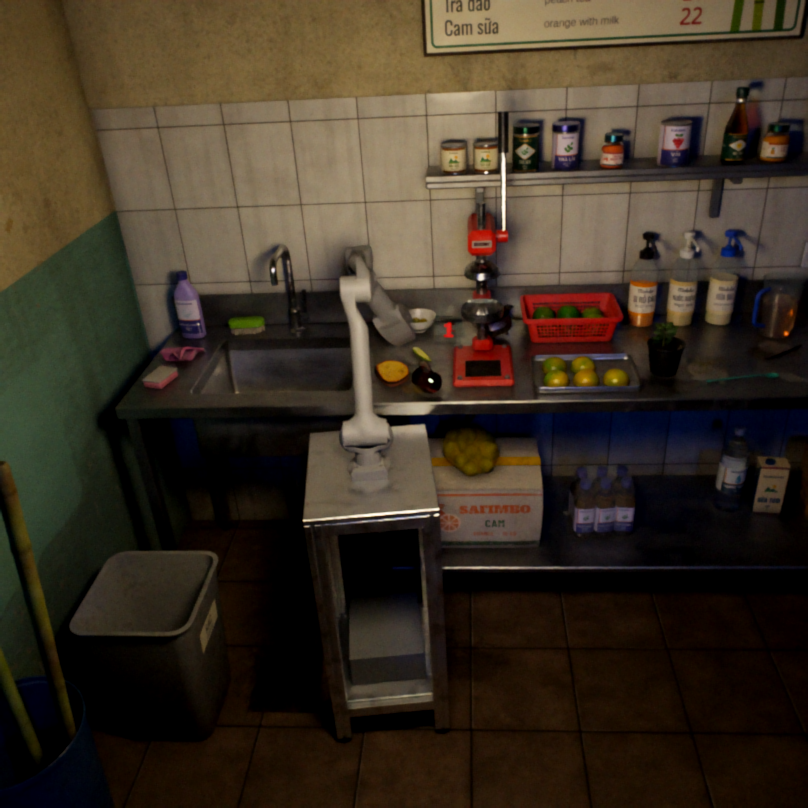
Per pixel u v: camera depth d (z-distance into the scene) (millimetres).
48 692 1701
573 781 2028
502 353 2287
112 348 2446
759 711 2183
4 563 1868
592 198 2360
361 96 2255
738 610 2518
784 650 2369
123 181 2416
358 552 2864
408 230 2443
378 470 1881
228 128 2318
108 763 2146
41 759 1729
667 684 2280
